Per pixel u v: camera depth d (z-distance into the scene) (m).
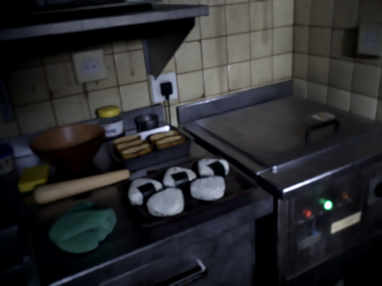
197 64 1.229
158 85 1.146
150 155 0.902
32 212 0.763
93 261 0.610
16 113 1.008
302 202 0.865
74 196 0.809
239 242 0.786
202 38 1.208
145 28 1.093
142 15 0.728
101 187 0.837
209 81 1.272
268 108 1.250
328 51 1.256
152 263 0.690
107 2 0.714
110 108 1.049
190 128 1.186
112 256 0.618
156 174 0.836
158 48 1.042
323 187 0.885
